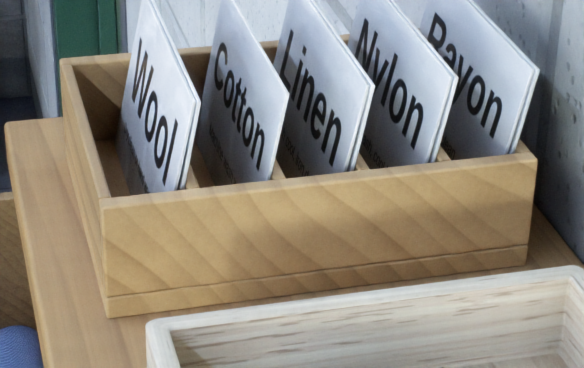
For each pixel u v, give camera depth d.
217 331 0.392
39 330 0.452
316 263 0.453
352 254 0.455
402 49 0.482
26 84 3.426
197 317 0.392
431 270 0.466
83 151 0.460
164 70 0.462
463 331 0.415
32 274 0.467
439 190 0.451
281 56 0.519
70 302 0.451
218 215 0.435
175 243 0.436
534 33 0.500
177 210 0.430
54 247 0.479
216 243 0.440
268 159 0.444
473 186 0.454
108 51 2.571
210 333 0.392
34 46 3.146
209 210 0.433
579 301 0.411
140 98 0.492
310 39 0.491
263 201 0.437
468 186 0.454
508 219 0.464
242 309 0.396
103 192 0.431
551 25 0.492
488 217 0.461
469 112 0.490
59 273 0.465
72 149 0.501
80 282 0.461
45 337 0.435
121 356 0.426
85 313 0.446
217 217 0.435
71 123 0.493
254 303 0.452
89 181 0.451
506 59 0.468
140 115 0.490
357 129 0.445
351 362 0.410
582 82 0.467
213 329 0.392
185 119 0.432
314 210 0.443
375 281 0.462
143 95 0.488
